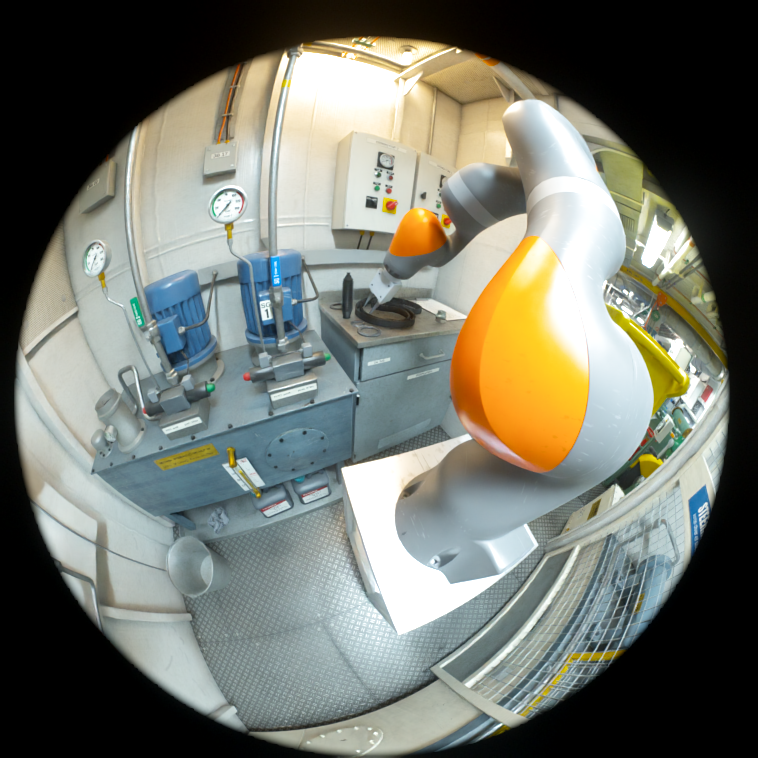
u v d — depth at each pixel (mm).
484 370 130
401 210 659
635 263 827
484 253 822
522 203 201
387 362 799
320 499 1061
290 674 320
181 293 404
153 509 500
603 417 80
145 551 408
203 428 487
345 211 585
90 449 303
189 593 388
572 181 67
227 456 579
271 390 547
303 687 271
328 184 575
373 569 306
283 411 587
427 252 418
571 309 88
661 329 1454
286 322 643
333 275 889
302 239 706
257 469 693
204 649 268
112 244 220
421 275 1111
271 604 597
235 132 229
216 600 519
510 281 120
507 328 117
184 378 425
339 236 769
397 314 901
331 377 725
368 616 623
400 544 346
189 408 457
